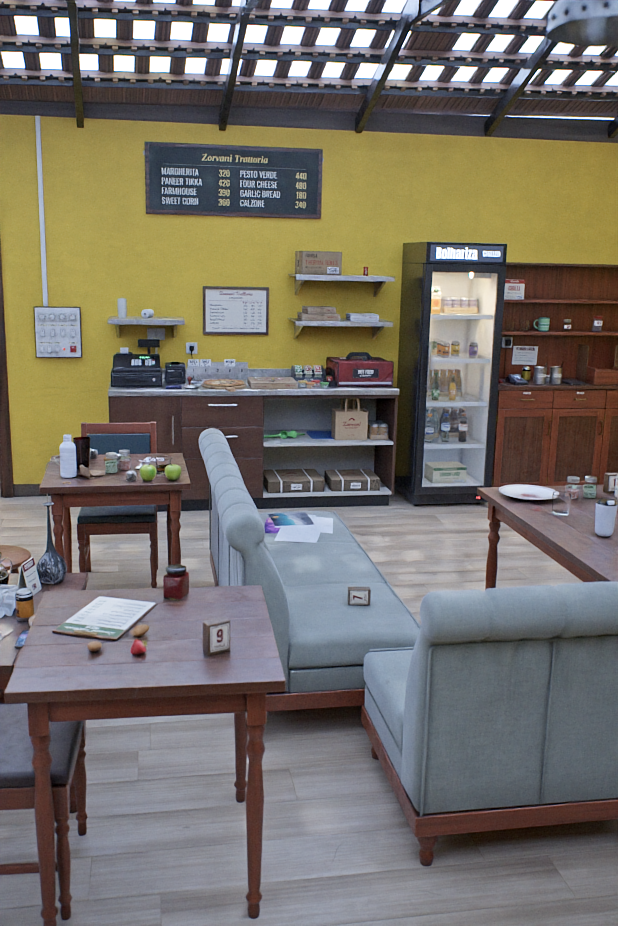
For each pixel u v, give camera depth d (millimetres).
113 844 2836
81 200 6482
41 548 5672
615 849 2864
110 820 2956
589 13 1422
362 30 5809
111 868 2725
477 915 2561
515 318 7205
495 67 6191
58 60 5885
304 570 4119
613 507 3566
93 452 4807
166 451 6387
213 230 6686
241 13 5331
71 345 6643
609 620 2575
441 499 6808
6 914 2526
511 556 5711
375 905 2592
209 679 2316
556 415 7006
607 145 7060
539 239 7131
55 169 6406
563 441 7073
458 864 2776
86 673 2335
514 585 5196
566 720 2713
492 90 6537
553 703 2692
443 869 2752
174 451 6397
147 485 4283
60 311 6579
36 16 5361
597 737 2741
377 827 2949
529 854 2830
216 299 6786
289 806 3052
